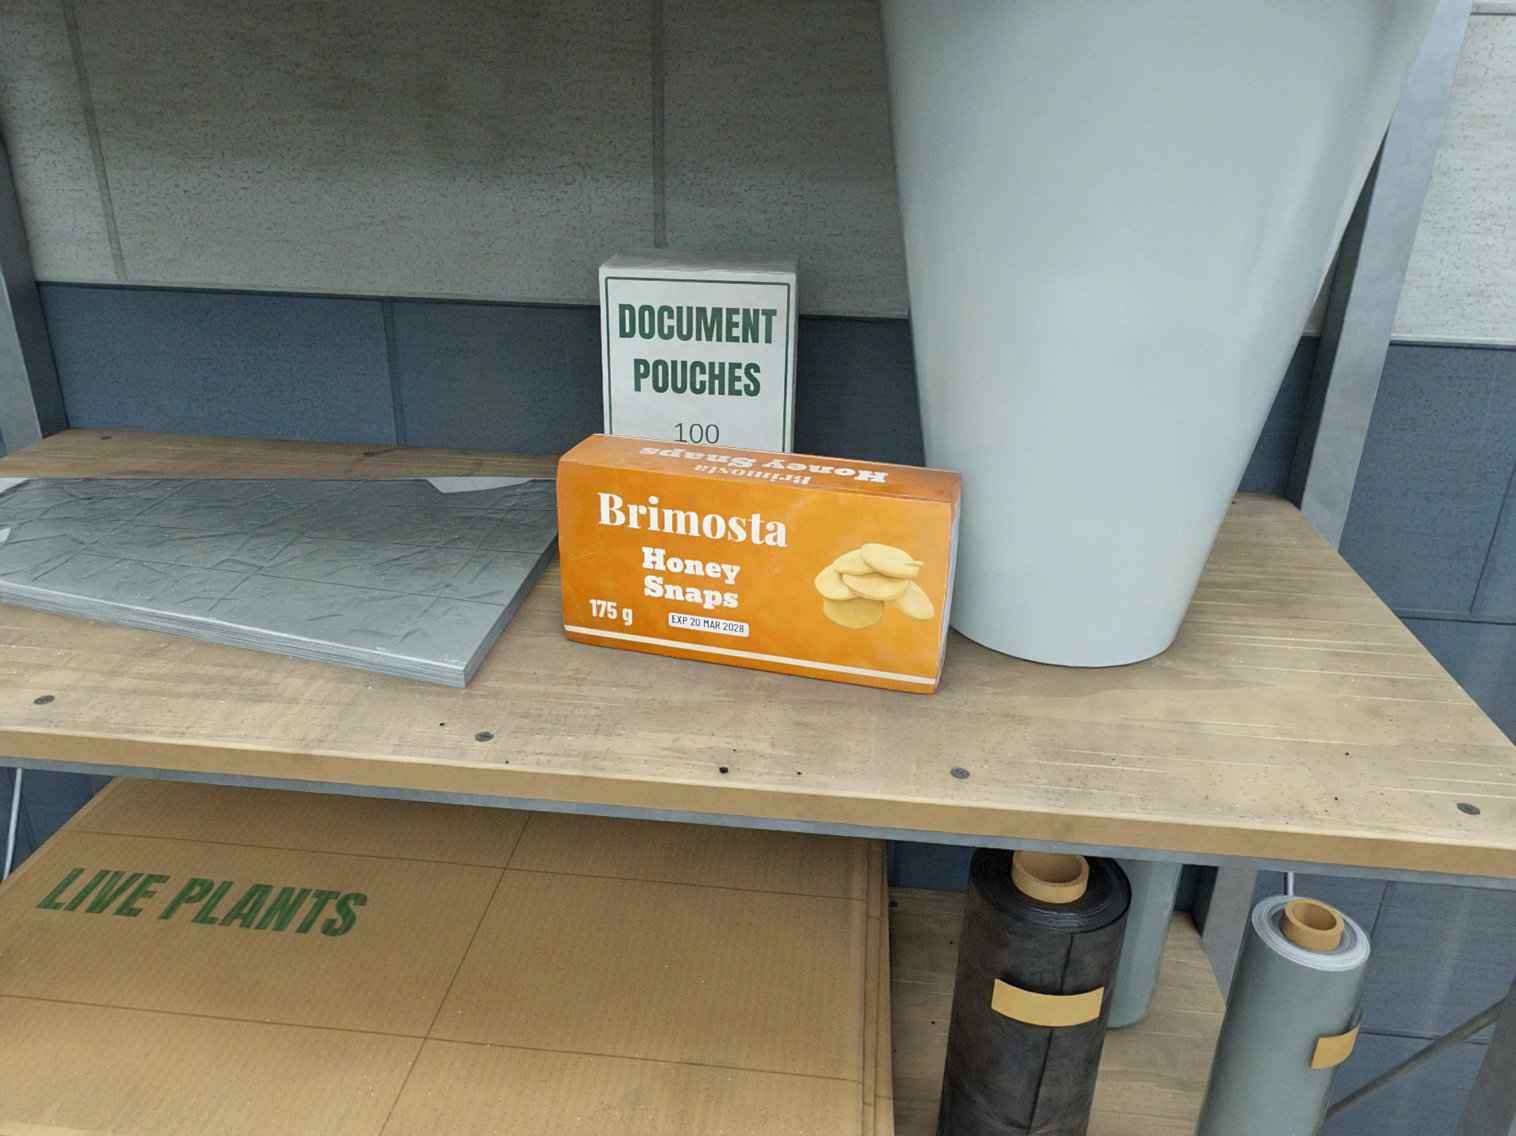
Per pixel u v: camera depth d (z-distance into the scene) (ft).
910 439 3.064
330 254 3.024
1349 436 2.815
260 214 3.001
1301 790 1.768
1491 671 3.159
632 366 2.558
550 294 3.007
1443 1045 2.168
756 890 3.121
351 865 3.173
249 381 3.192
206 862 3.168
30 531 2.453
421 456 3.120
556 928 2.968
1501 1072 1.889
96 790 3.671
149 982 2.764
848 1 2.660
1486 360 2.833
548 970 2.833
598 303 3.003
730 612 2.037
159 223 3.038
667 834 3.330
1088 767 1.813
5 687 1.961
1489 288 2.766
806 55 2.715
